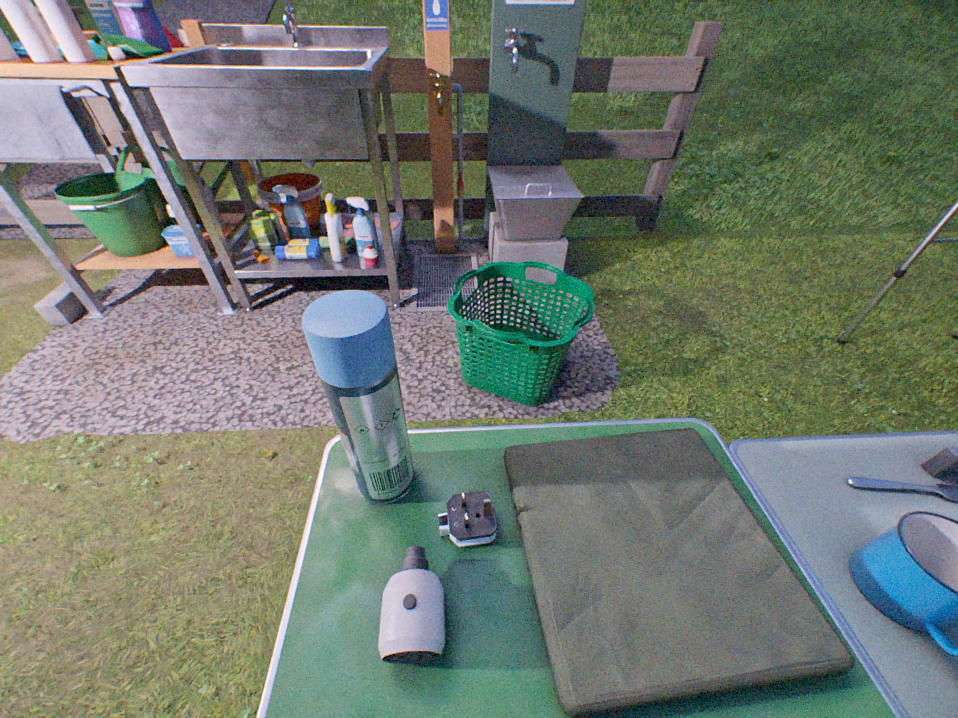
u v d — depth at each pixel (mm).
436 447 491
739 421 1320
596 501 411
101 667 833
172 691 800
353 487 451
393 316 1730
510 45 1558
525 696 319
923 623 379
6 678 821
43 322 1678
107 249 1643
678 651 318
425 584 336
